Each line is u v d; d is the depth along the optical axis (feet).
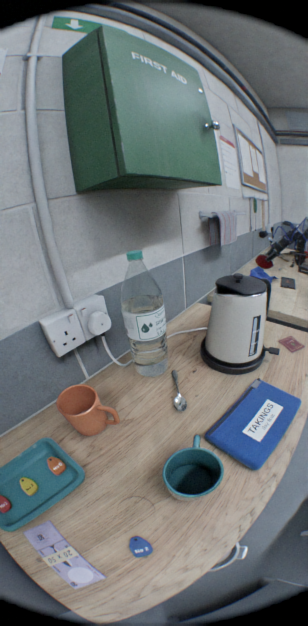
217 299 1.400
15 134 0.687
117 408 1.400
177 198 1.893
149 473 0.929
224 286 1.405
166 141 0.928
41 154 0.871
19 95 0.521
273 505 1.877
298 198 5.917
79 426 1.106
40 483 0.838
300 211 6.159
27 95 0.531
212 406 1.307
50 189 1.018
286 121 4.028
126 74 0.521
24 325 1.184
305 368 1.402
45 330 1.191
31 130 0.702
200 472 0.874
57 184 1.036
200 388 1.473
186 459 0.874
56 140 0.885
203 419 1.225
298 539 0.948
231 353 1.484
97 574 0.301
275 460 0.829
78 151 0.938
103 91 0.577
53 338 1.238
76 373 1.587
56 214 1.113
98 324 1.385
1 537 0.396
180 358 1.809
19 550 0.349
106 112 0.667
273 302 2.469
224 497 0.714
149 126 0.803
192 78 0.812
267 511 1.809
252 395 1.242
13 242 0.980
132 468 0.968
